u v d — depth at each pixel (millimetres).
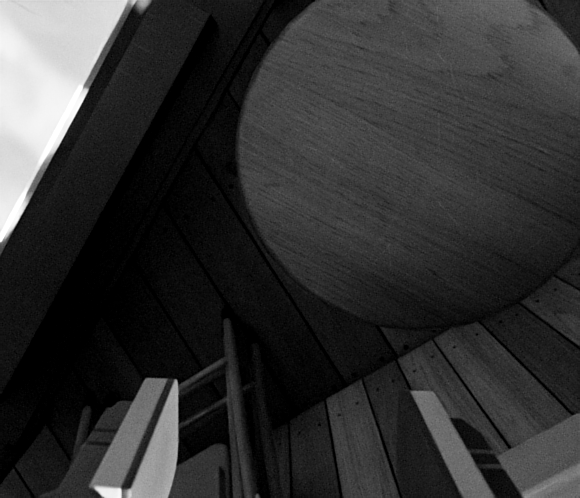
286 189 457
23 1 346
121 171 967
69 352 1116
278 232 459
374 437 989
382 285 456
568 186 439
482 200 447
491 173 445
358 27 443
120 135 962
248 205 460
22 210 367
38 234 986
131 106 957
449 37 439
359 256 457
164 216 1223
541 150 440
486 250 448
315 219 457
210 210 1214
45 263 989
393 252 455
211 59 1041
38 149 352
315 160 455
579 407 781
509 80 438
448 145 446
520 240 445
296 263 460
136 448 88
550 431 272
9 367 1008
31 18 346
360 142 451
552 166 439
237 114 1195
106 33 343
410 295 455
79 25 344
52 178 395
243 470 799
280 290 1215
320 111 451
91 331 1142
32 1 345
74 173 973
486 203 447
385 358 1207
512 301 448
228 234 1215
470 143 445
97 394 1264
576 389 815
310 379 1223
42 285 992
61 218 981
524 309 1084
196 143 1090
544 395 839
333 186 455
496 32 435
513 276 447
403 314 456
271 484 812
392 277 455
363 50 445
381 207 454
